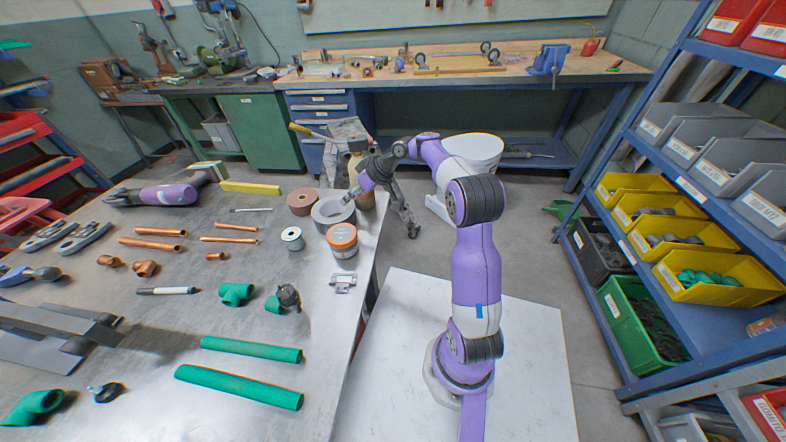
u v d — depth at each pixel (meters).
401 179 2.355
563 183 2.143
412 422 0.486
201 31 2.236
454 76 1.563
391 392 0.525
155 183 0.943
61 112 2.194
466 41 1.965
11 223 0.822
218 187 0.892
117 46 2.458
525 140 2.306
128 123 2.694
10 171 1.896
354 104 1.808
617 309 1.115
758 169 0.684
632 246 1.061
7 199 0.936
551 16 1.753
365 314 1.186
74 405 0.423
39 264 0.674
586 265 1.350
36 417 0.407
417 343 0.593
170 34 2.284
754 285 0.833
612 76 1.409
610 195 1.304
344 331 0.484
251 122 2.146
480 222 0.310
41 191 2.113
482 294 0.323
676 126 0.932
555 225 1.712
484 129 2.427
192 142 2.438
